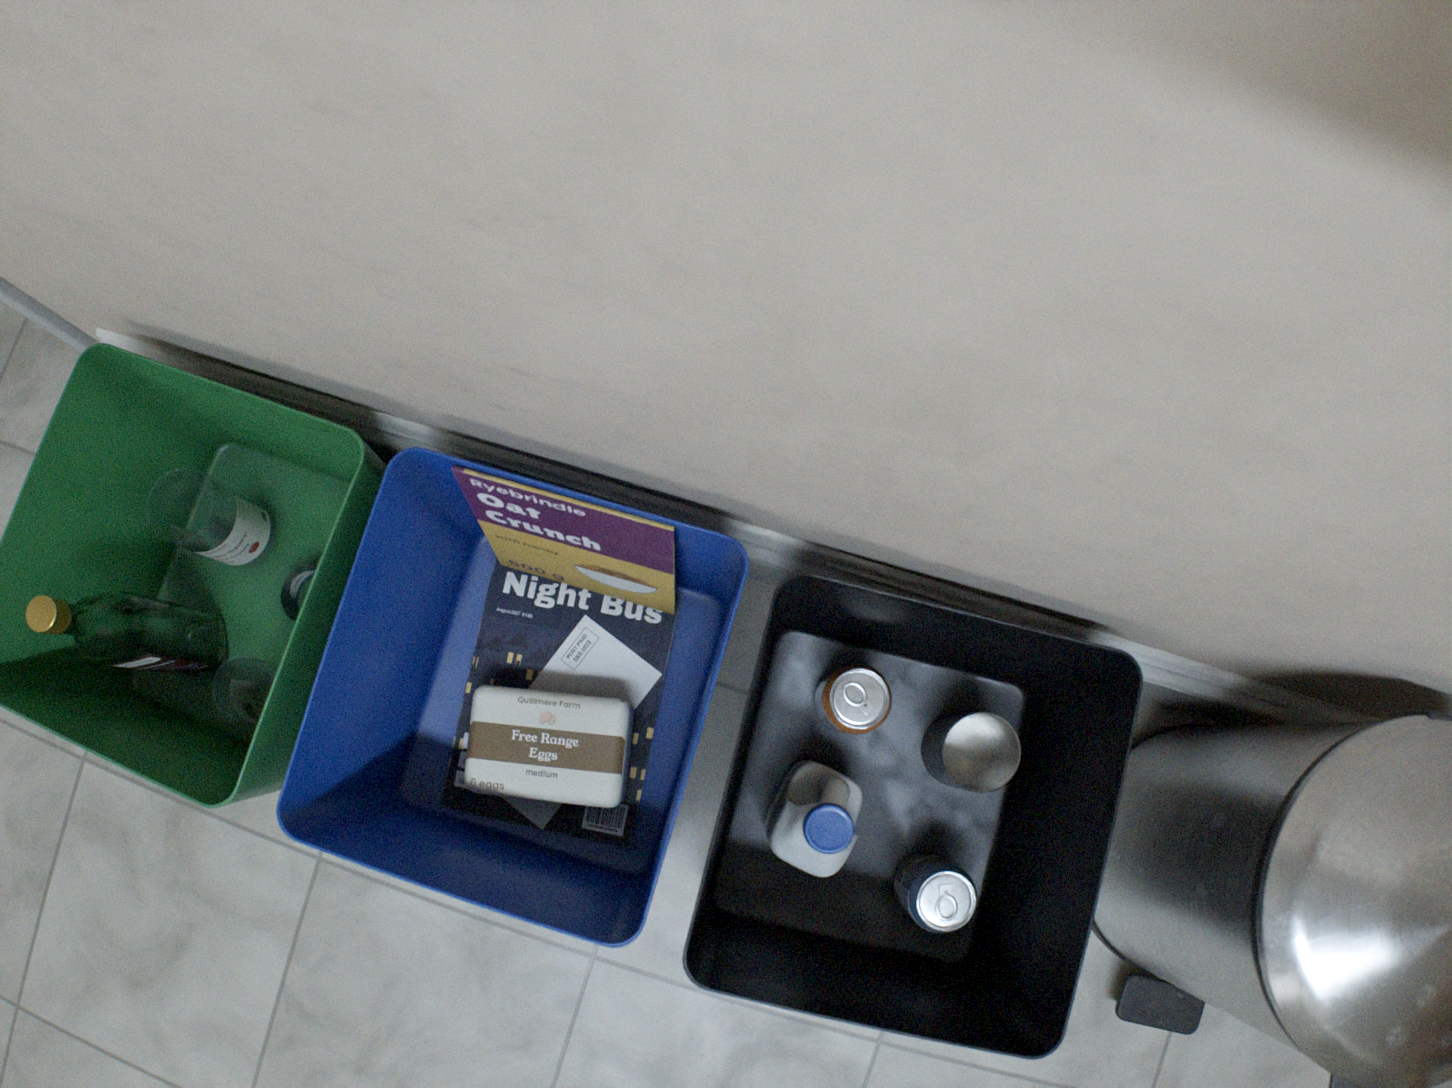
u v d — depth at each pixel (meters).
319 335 0.711
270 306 0.672
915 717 1.038
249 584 1.055
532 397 0.705
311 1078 0.964
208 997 0.977
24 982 0.972
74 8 0.330
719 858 1.008
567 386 0.652
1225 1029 0.982
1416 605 0.536
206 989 0.978
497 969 0.990
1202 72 0.220
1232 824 0.702
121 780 1.017
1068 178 0.280
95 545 0.922
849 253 0.368
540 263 0.465
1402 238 0.248
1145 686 0.966
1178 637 0.813
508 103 0.332
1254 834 0.664
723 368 0.532
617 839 1.008
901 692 1.043
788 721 1.036
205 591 1.053
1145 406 0.412
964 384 0.453
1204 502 0.497
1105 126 0.252
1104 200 0.285
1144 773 0.919
